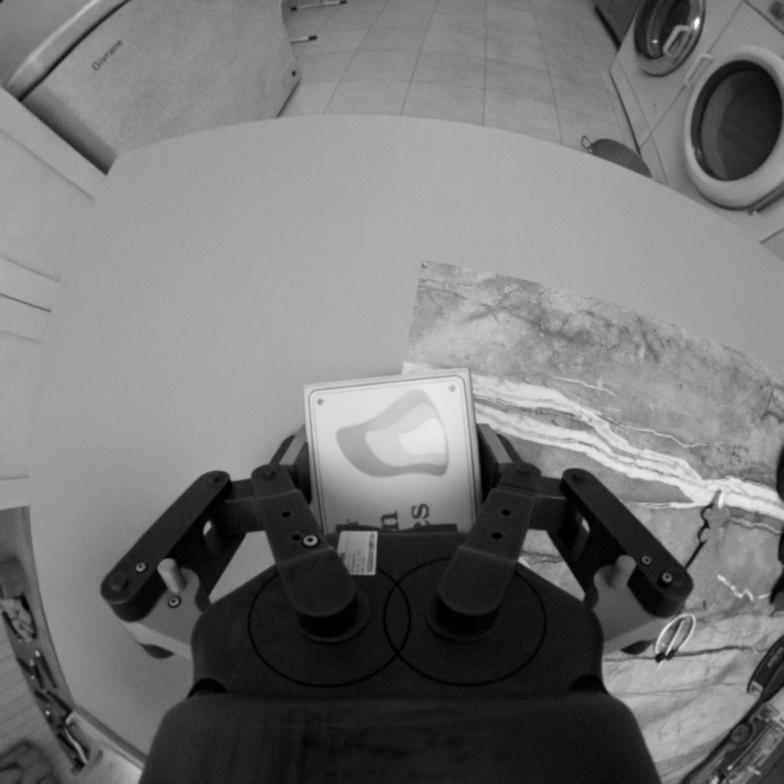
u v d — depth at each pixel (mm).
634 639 51
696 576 133
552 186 166
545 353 156
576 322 156
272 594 58
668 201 162
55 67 162
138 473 164
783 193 288
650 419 149
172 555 64
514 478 98
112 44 231
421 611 56
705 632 130
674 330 152
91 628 156
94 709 147
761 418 142
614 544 68
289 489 93
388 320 163
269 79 792
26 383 377
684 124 537
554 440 152
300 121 181
